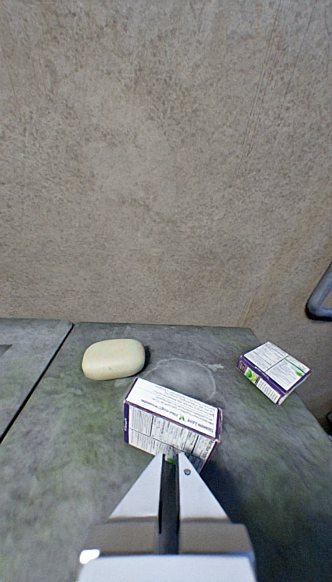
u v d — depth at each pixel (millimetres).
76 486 162
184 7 181
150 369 272
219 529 88
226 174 251
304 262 337
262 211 281
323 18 195
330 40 202
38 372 246
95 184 240
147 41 188
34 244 271
